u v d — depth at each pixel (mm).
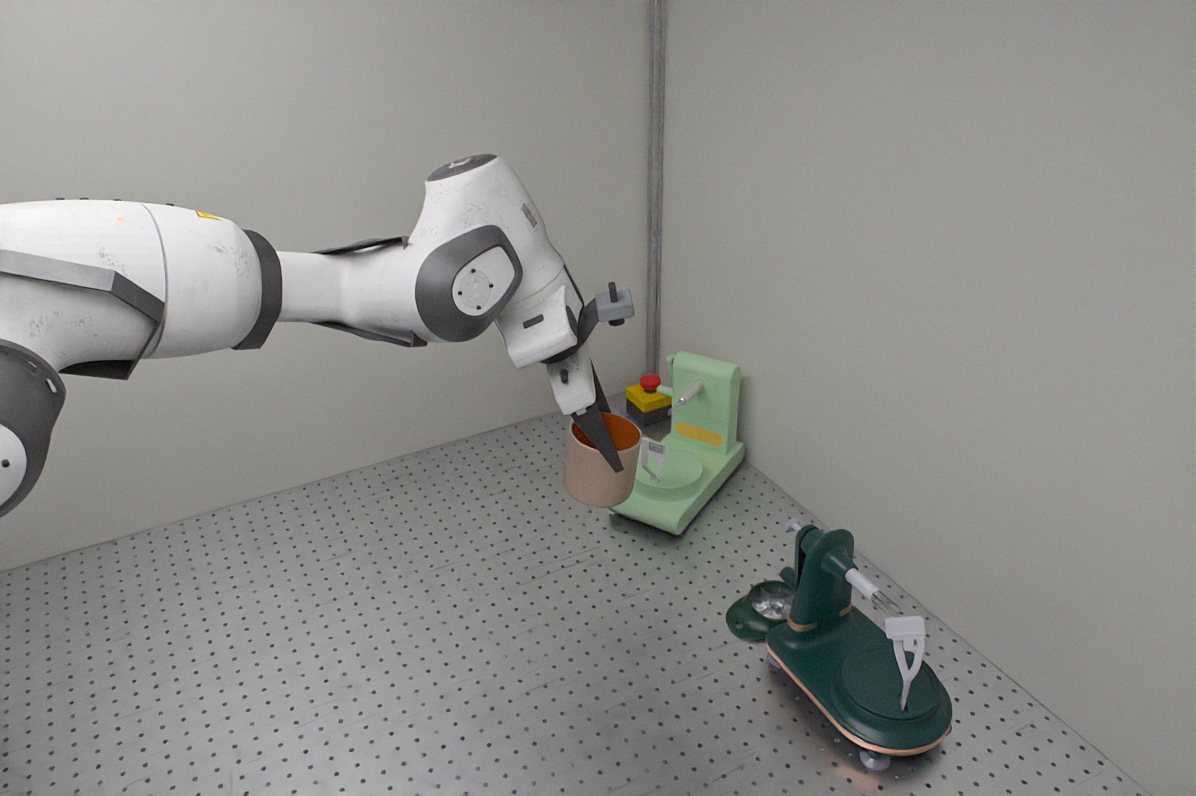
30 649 1284
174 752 1132
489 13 1397
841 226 1273
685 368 1548
